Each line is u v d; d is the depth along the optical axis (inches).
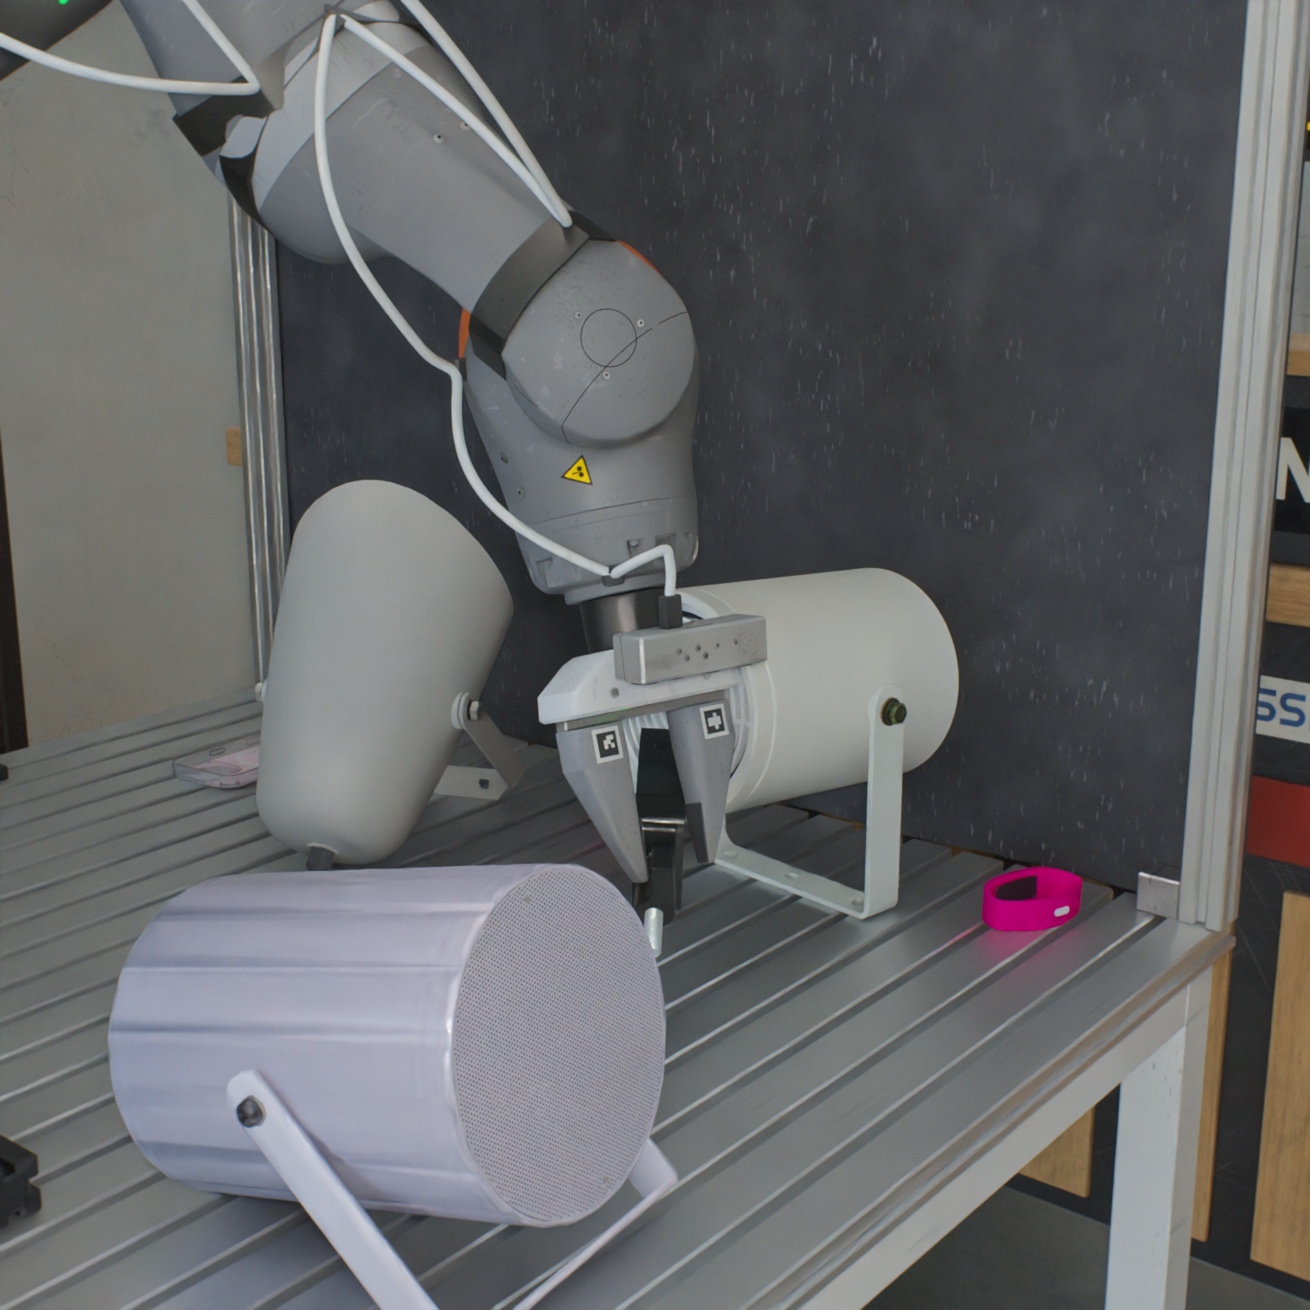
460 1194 29.08
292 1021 30.13
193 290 105.10
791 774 45.57
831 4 50.09
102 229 99.89
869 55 49.63
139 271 102.12
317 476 67.21
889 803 47.16
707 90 53.02
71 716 103.27
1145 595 47.70
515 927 29.73
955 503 50.63
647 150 55.02
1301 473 48.62
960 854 52.24
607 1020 31.50
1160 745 48.20
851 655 46.23
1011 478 49.54
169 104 101.92
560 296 36.60
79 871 51.13
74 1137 36.88
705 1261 33.21
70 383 99.86
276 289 66.21
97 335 100.69
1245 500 44.13
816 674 45.23
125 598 104.83
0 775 58.59
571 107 56.42
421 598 50.33
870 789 46.61
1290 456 48.72
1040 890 48.72
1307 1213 53.22
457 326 61.18
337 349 65.24
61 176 97.46
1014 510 49.68
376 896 31.03
